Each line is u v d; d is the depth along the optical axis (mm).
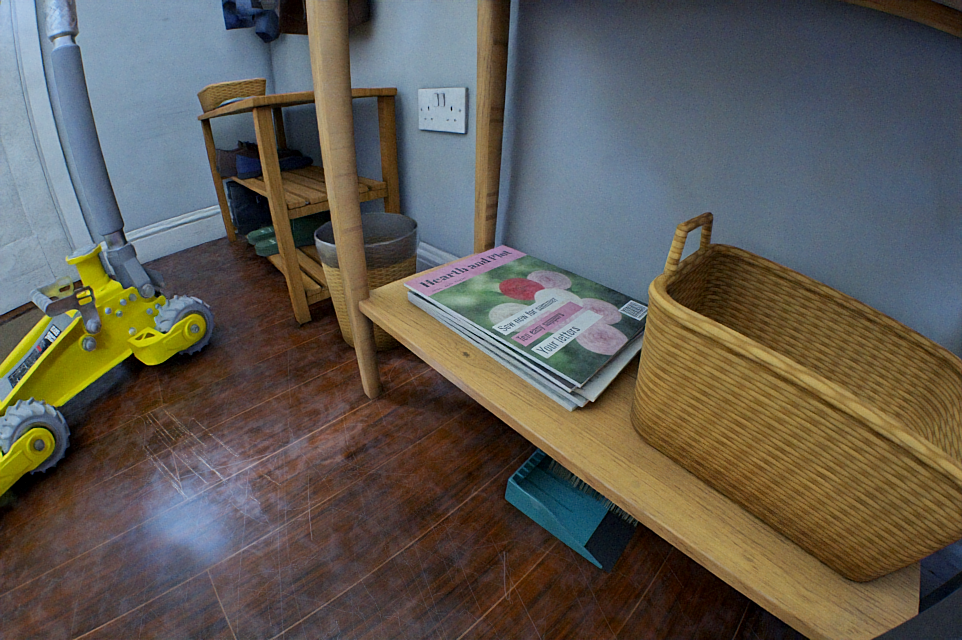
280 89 1216
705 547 233
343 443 563
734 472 248
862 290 291
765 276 333
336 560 409
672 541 250
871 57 192
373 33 720
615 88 425
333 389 664
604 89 437
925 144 185
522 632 343
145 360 645
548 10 433
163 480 476
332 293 701
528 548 428
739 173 358
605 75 426
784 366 185
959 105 139
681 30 328
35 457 410
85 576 328
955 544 213
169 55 935
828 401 167
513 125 574
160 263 1186
